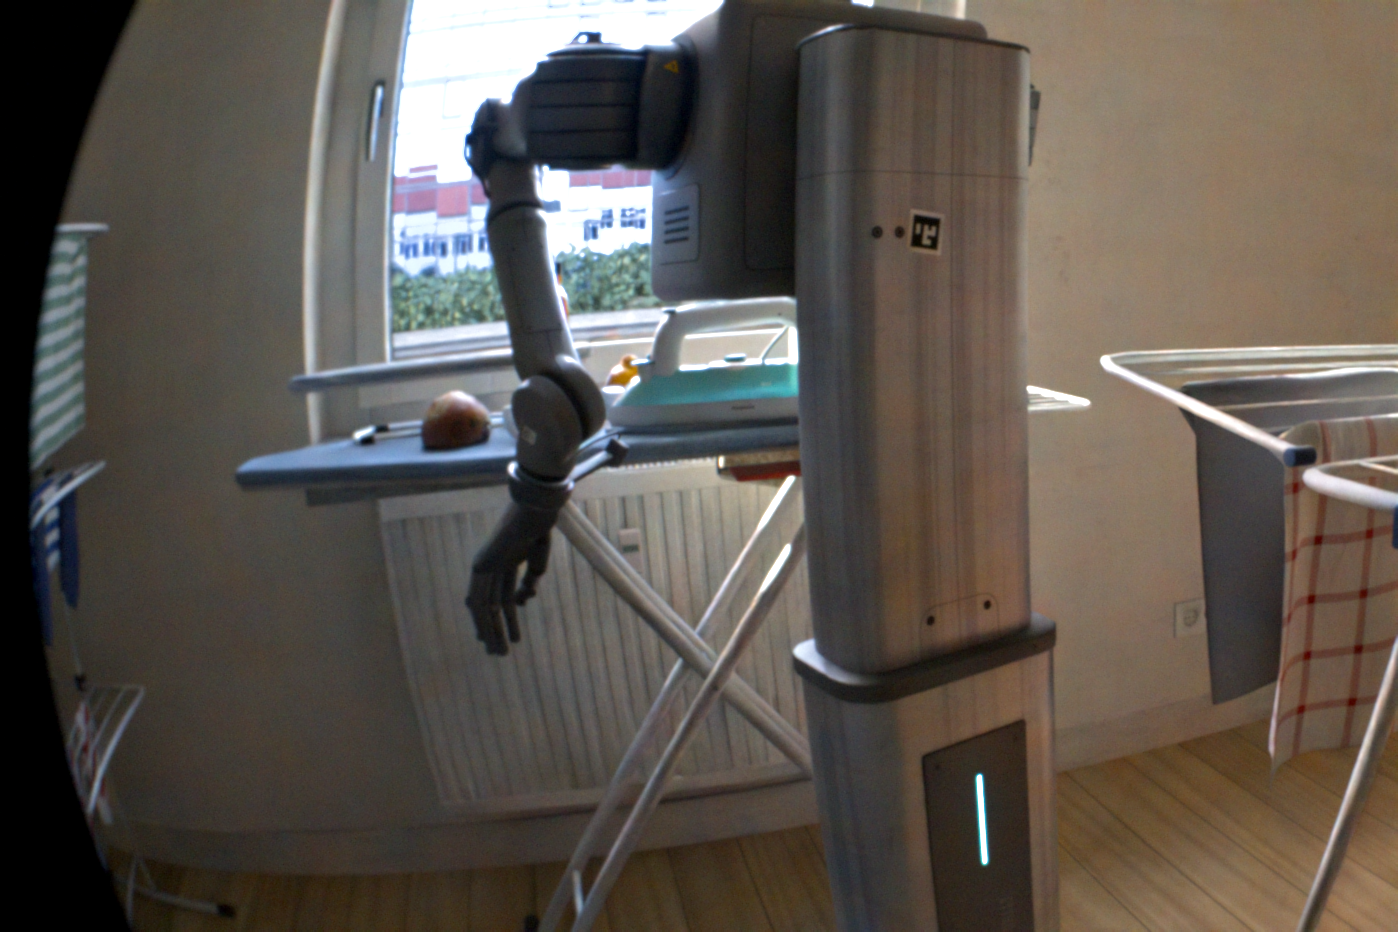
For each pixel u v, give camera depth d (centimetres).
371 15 126.1
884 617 70.4
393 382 105.7
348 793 136.1
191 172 100.9
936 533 72.8
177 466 109.4
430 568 134.2
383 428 113.1
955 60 67.4
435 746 137.2
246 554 121.0
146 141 89.6
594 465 85.1
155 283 100.0
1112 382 205.5
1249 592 108.3
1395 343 243.3
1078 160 193.0
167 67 88.0
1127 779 211.2
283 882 122.9
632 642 154.8
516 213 82.2
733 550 161.8
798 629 169.9
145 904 80.9
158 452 105.9
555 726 149.1
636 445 104.8
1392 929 154.2
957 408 72.6
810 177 65.9
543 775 148.7
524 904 143.8
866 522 68.6
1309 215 223.5
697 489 157.4
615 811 165.5
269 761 125.3
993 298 73.4
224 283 111.3
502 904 142.0
